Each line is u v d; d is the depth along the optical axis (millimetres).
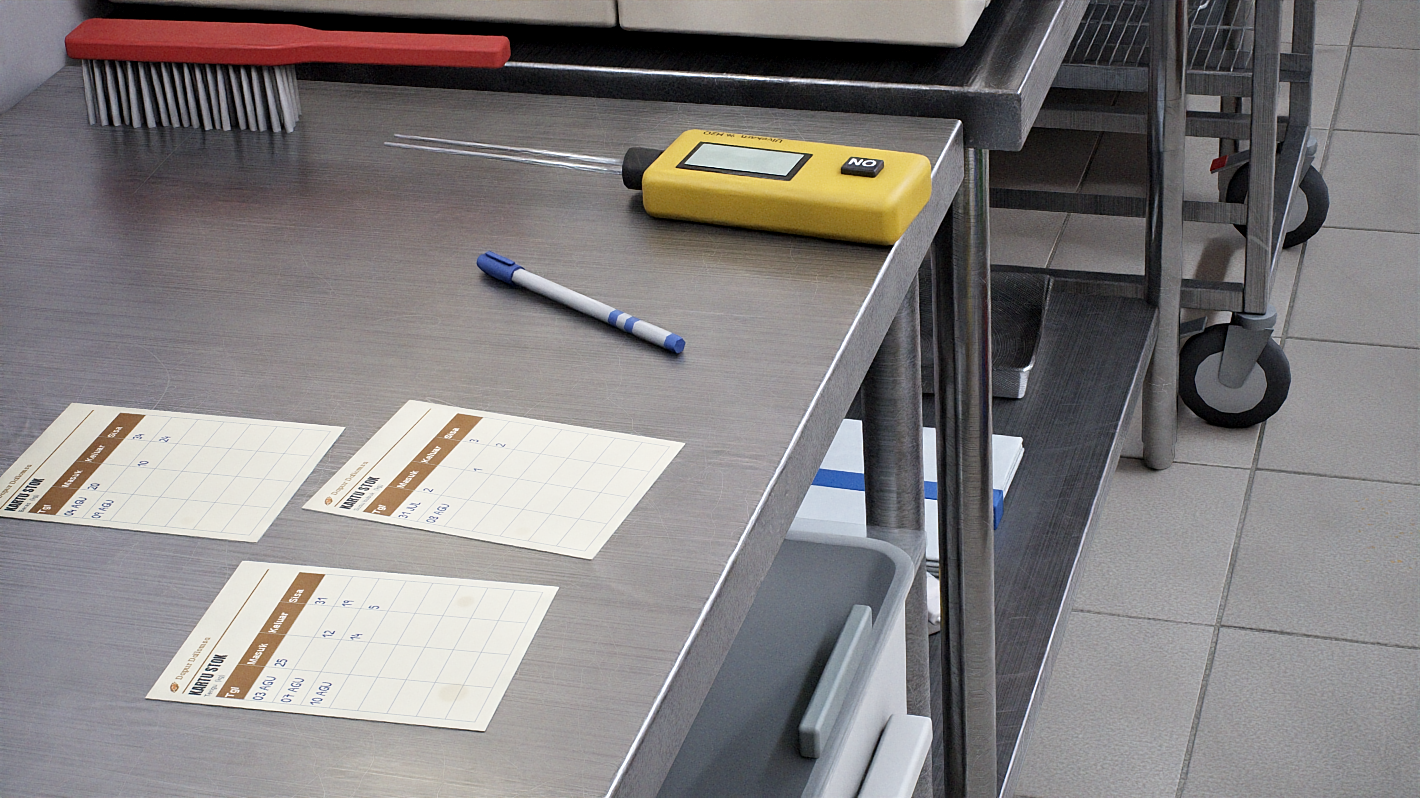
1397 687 2460
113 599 1162
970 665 1818
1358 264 3210
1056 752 2407
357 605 1145
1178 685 2485
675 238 1444
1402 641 2524
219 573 1176
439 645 1114
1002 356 2649
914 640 1692
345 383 1323
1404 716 2421
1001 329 2699
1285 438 2864
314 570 1172
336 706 1080
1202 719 2437
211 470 1254
